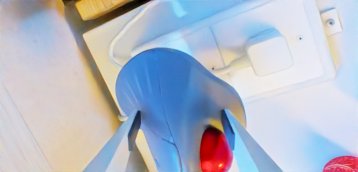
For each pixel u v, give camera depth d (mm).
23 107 239
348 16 232
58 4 331
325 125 266
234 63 224
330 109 260
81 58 337
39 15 294
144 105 153
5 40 244
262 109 278
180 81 147
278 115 275
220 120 163
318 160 279
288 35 226
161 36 263
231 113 163
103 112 342
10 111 208
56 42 305
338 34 238
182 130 135
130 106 176
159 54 160
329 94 256
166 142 137
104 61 310
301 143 278
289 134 279
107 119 345
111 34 297
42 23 295
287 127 277
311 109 265
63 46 314
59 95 283
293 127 275
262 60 209
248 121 286
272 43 203
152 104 147
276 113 275
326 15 231
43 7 304
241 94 253
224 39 241
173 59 155
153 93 149
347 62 243
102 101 348
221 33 240
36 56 271
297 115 270
